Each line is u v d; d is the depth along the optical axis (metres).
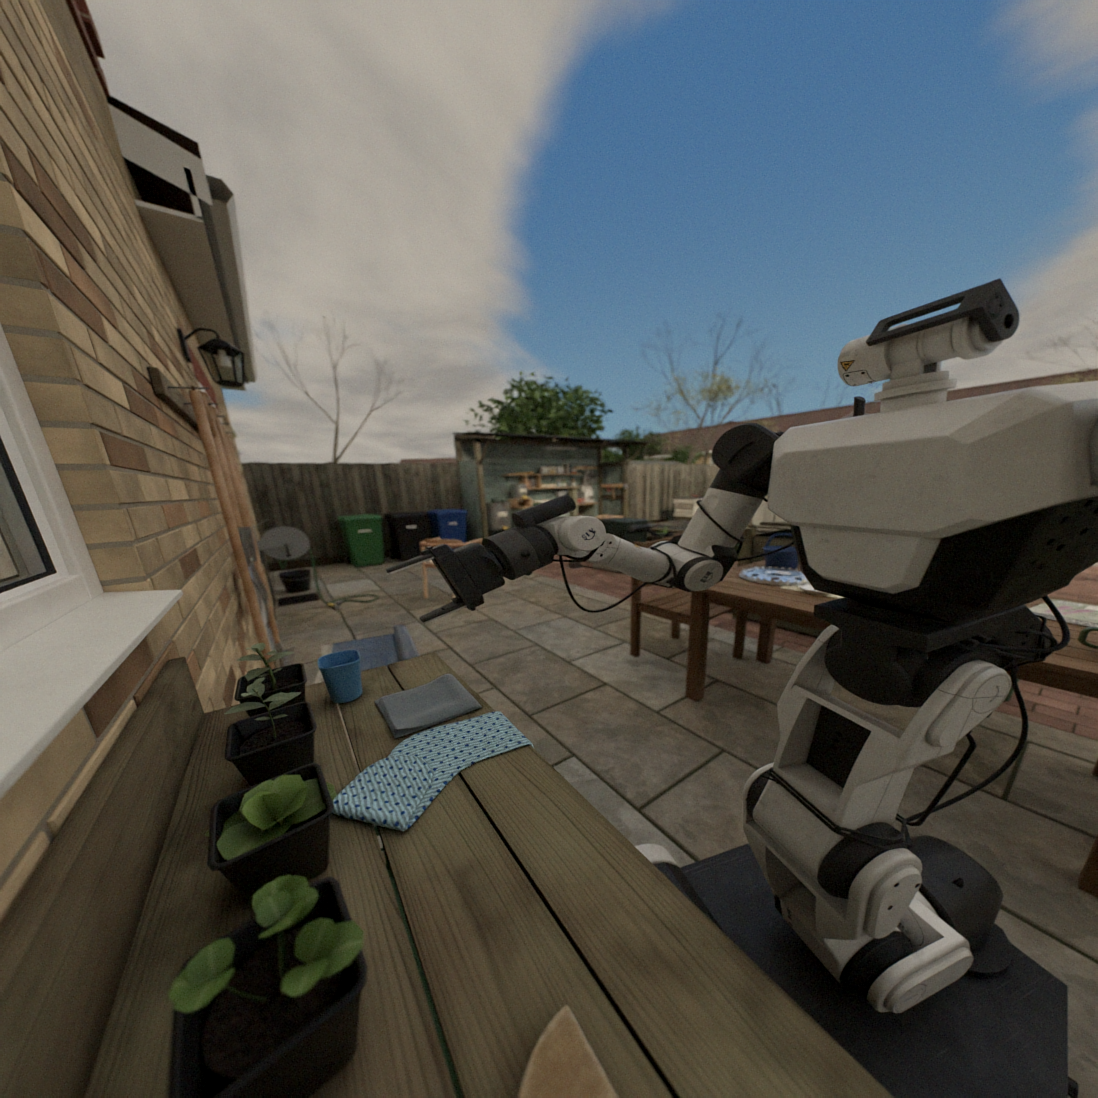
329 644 2.528
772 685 1.848
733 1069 0.236
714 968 0.285
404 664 0.799
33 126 0.591
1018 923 0.846
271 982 0.241
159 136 1.325
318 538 5.191
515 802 0.441
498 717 0.596
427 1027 0.259
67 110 0.794
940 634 0.429
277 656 0.604
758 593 1.447
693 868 0.858
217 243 1.681
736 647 2.128
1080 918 0.851
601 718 1.634
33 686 0.307
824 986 0.652
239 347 2.883
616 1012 0.271
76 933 0.257
